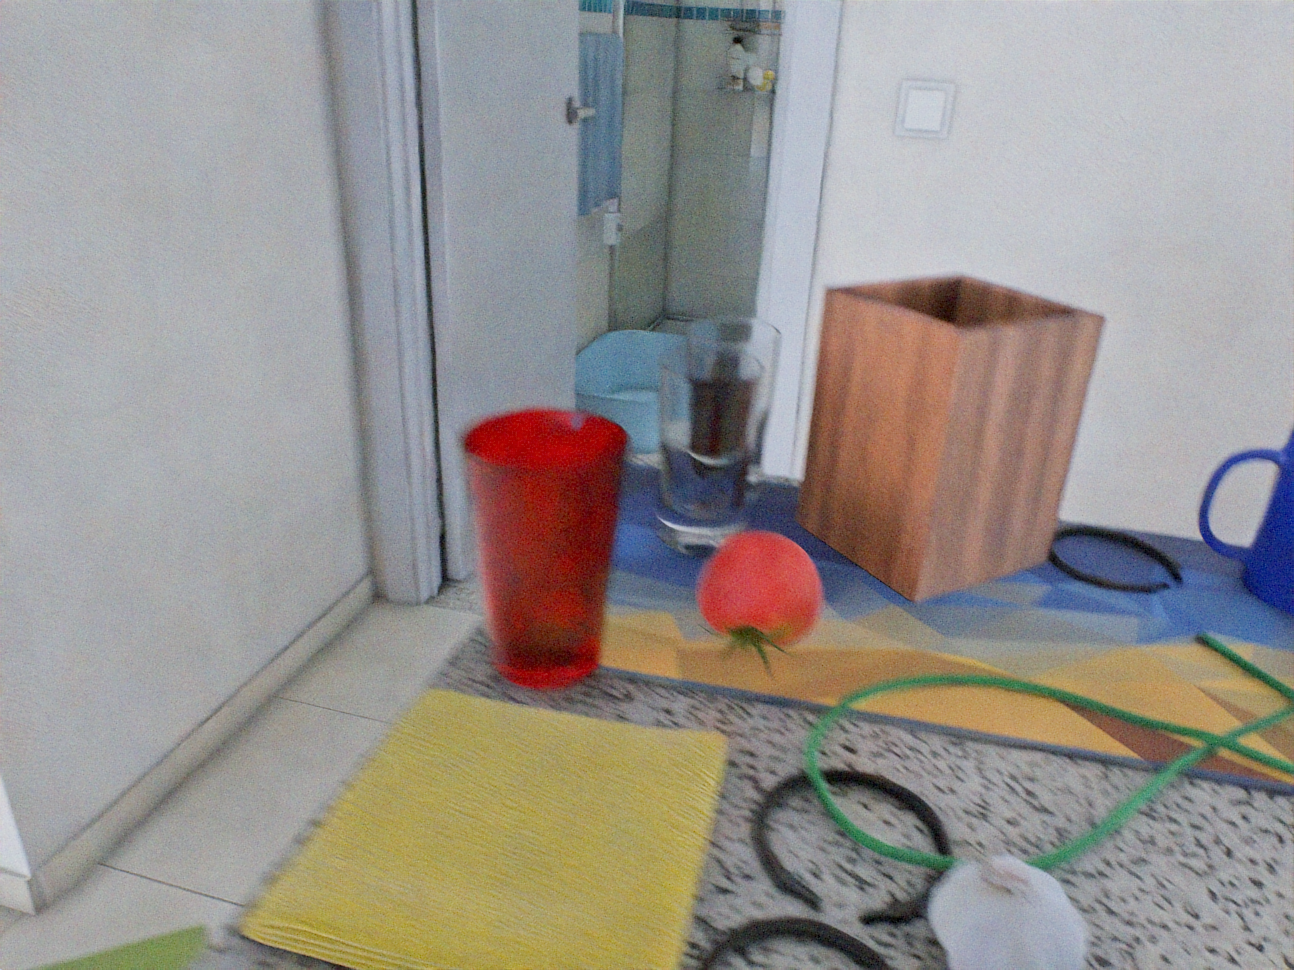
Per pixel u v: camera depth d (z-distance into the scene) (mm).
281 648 1957
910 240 1654
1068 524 681
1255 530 606
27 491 1323
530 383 2540
